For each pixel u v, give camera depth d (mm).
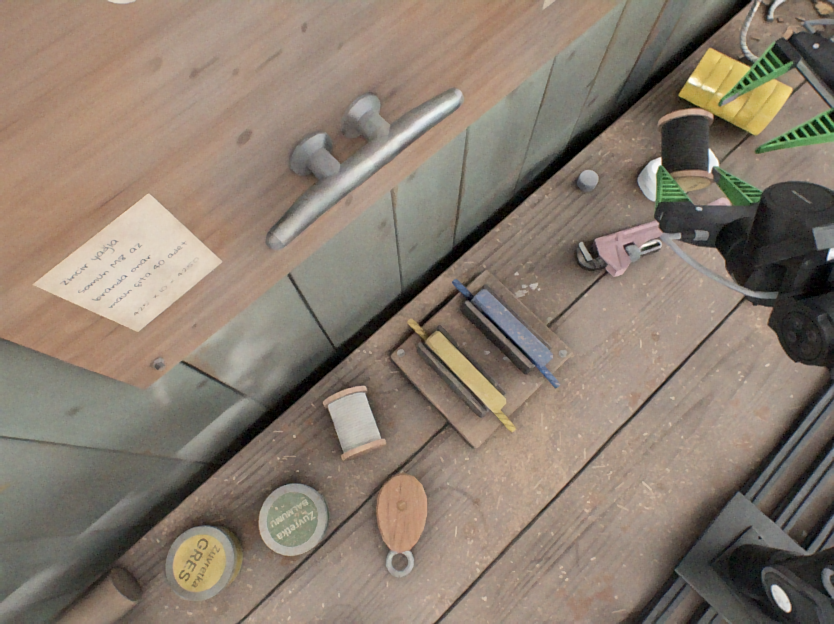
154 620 717
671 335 826
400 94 452
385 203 635
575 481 763
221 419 761
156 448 674
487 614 714
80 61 248
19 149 257
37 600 763
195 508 760
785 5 1020
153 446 663
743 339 823
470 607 716
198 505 761
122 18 247
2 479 484
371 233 668
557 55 677
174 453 728
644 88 1106
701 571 700
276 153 394
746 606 682
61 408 471
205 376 630
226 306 502
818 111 946
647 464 769
